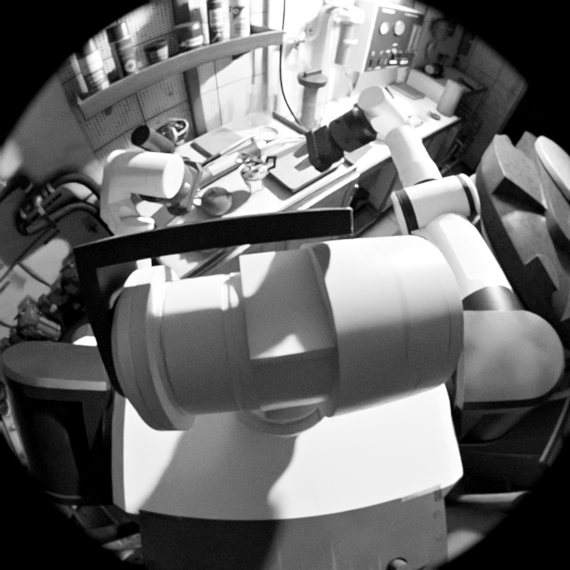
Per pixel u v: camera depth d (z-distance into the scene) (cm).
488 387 16.5
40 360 16.3
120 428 15.2
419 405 16.3
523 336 17.6
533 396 14.0
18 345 16.6
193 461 14.0
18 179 48.9
